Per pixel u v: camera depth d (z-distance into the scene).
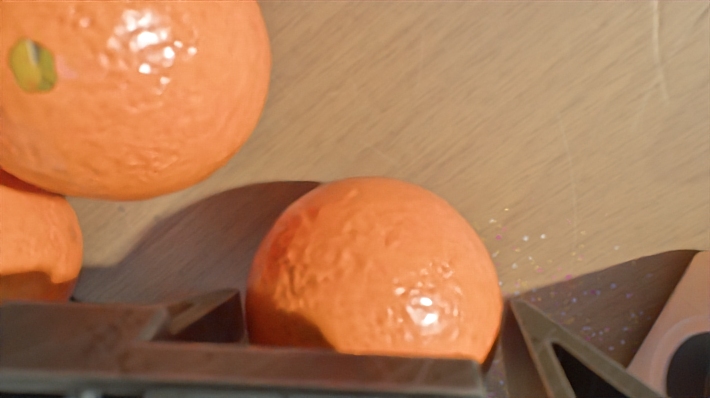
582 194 0.160
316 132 0.158
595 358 0.104
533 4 0.139
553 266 0.171
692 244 0.164
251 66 0.105
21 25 0.077
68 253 0.145
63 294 0.146
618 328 0.179
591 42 0.142
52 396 0.076
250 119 0.114
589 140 0.153
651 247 0.165
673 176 0.156
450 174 0.161
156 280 0.185
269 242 0.120
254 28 0.106
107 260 0.183
